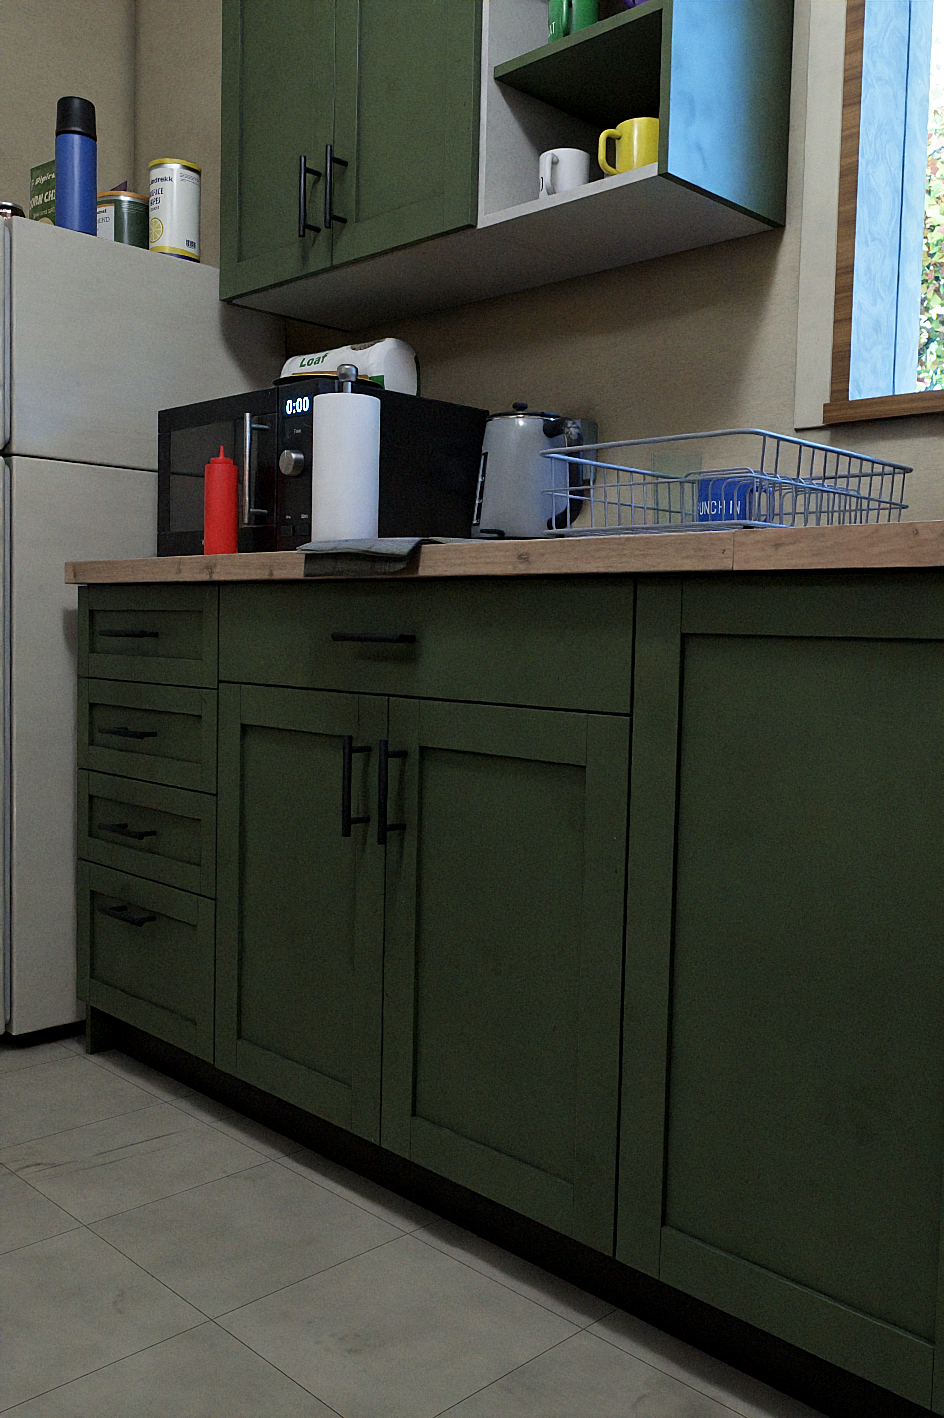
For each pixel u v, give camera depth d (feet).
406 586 5.269
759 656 4.081
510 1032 4.942
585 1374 4.411
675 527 4.725
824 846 3.932
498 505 5.988
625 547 4.327
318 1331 4.641
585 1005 4.624
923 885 3.702
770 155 6.055
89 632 7.269
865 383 6.060
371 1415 4.154
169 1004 6.787
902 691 3.732
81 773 7.375
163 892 6.749
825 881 3.933
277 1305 4.811
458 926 5.138
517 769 4.874
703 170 5.680
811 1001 3.980
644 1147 4.445
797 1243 4.042
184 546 7.372
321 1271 5.072
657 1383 4.368
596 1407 4.225
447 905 5.182
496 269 7.044
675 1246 4.361
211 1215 5.530
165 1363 4.418
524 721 4.805
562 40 5.955
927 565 3.554
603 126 6.850
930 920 3.690
